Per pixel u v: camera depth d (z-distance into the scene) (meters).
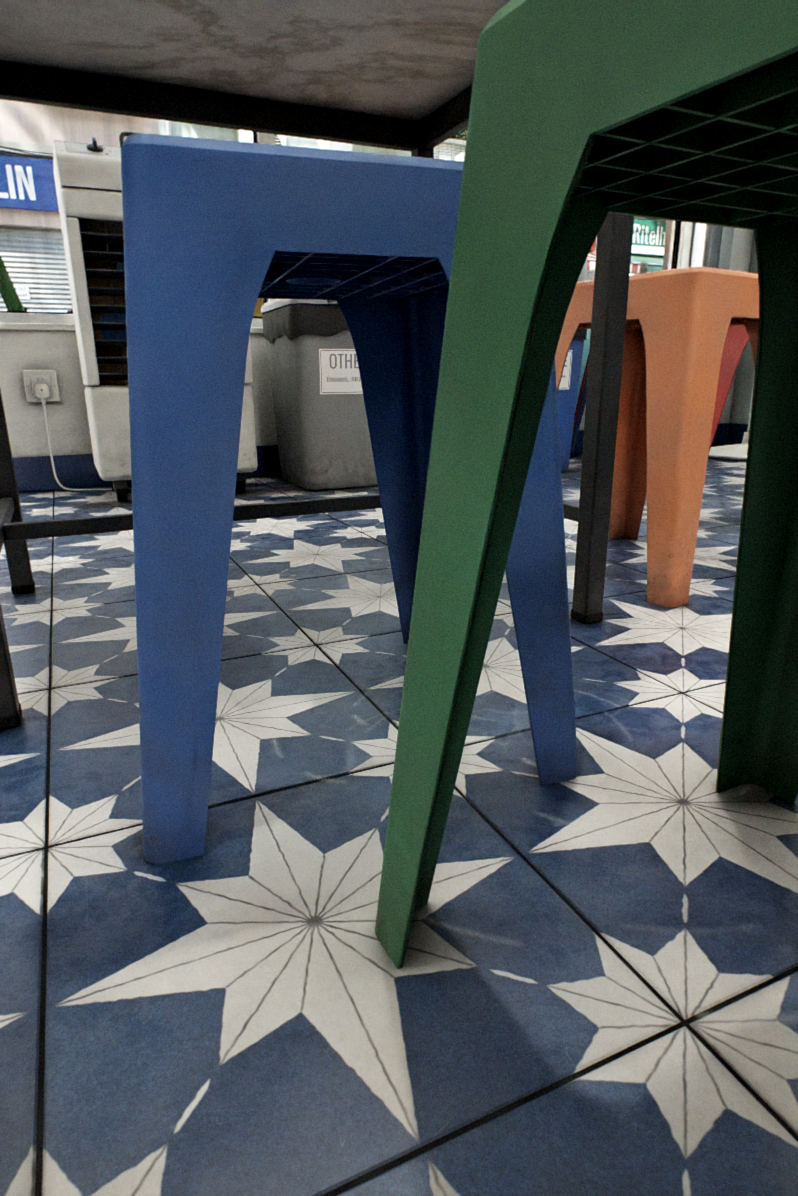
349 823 0.532
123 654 0.863
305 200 0.433
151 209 0.409
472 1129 0.316
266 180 0.424
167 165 0.407
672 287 0.957
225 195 0.419
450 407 0.313
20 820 0.540
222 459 0.449
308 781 0.588
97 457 1.859
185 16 0.831
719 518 1.632
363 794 0.569
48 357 2.060
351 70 0.982
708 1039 0.357
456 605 0.320
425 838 0.363
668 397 0.978
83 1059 0.350
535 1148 0.308
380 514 1.721
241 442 1.987
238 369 0.441
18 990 0.390
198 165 0.412
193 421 0.439
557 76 0.241
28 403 2.071
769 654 0.531
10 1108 0.327
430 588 0.340
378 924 0.421
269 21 0.845
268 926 0.433
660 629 0.929
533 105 0.252
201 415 0.440
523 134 0.258
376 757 0.624
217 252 0.424
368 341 0.741
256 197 0.425
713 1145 0.308
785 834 0.515
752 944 0.416
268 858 0.494
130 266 0.415
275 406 2.234
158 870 0.484
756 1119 0.319
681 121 0.230
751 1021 0.367
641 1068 0.343
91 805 0.558
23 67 0.946
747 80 0.209
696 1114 0.321
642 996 0.382
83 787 0.583
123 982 0.394
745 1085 0.335
